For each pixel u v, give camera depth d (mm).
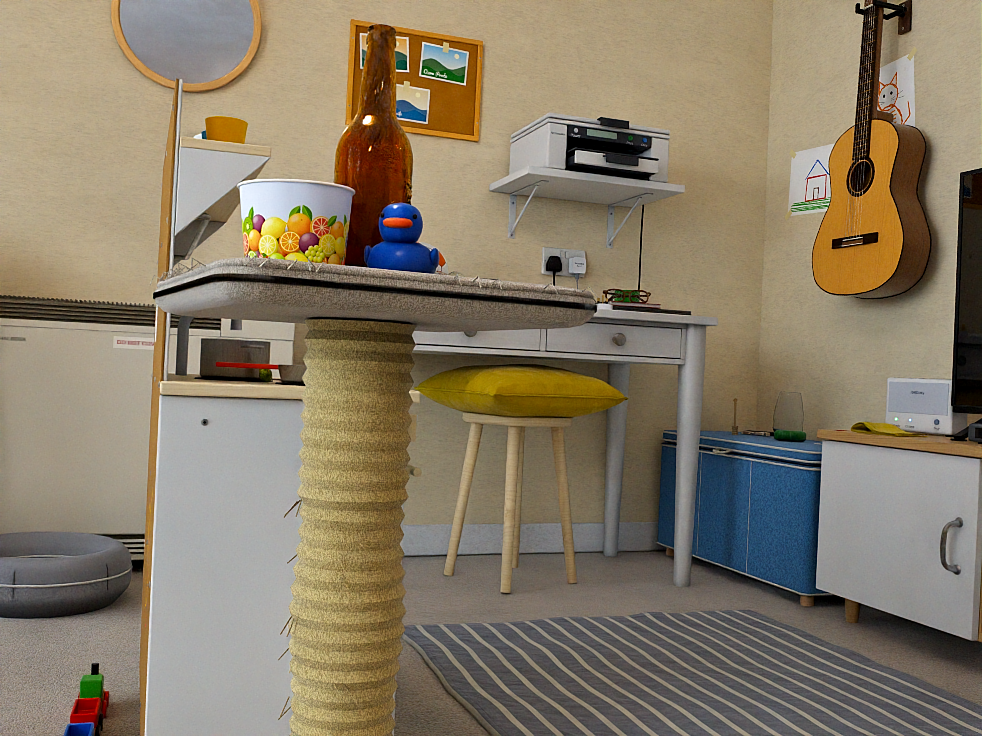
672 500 3086
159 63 2663
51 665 1739
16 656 1779
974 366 2203
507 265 3032
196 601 1109
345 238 819
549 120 2732
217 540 1116
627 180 2815
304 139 2815
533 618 2250
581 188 2893
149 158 2670
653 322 2638
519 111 3042
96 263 2626
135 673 1720
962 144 2549
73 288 2607
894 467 2147
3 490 2403
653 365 3210
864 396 2855
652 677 1822
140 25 2642
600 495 3148
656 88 3207
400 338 797
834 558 2316
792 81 3243
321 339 783
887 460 2168
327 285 652
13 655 1784
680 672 1861
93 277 2624
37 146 2573
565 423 2591
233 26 2725
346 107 2846
